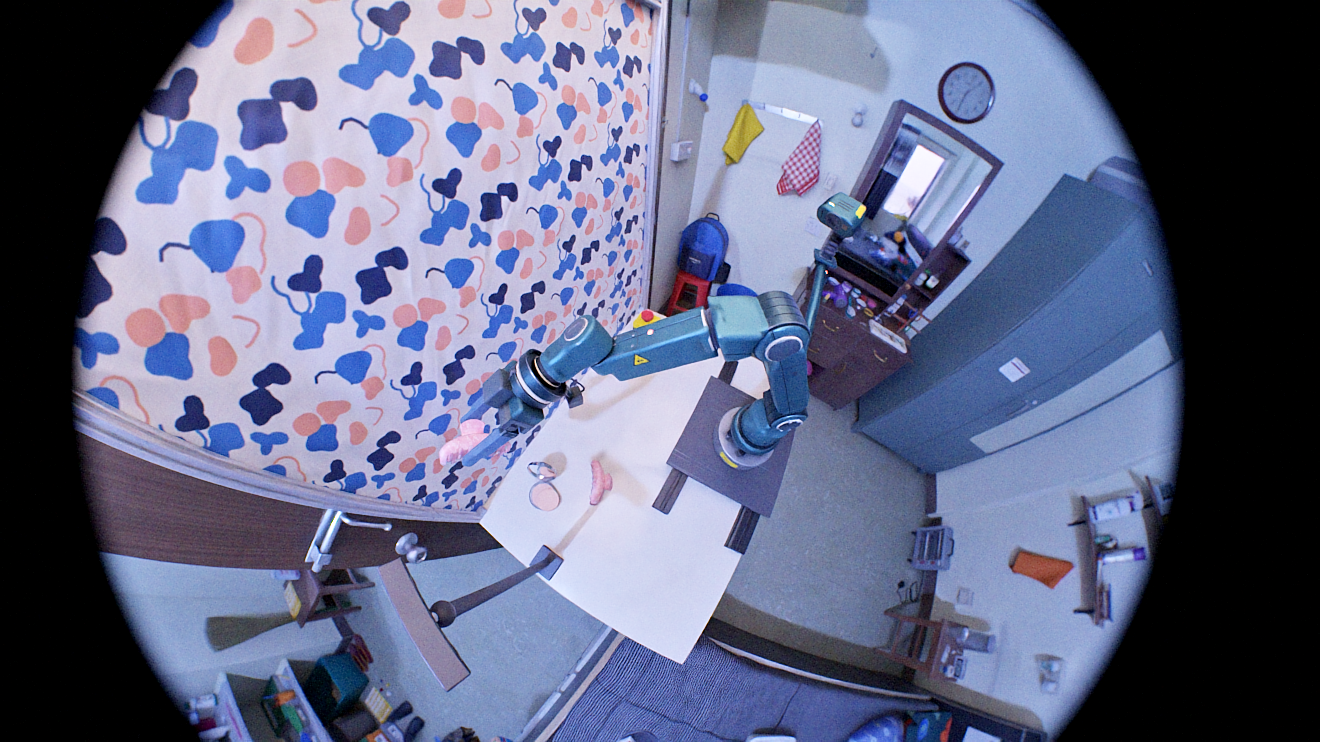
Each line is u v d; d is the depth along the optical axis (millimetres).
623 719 429
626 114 306
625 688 498
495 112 164
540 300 403
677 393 679
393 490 266
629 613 400
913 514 1085
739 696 454
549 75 173
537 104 191
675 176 1065
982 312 548
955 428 813
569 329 247
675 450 548
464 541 599
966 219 490
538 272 366
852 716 301
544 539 481
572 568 450
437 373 281
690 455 541
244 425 78
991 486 628
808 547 1100
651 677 520
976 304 587
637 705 460
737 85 725
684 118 819
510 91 158
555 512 514
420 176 149
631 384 694
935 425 911
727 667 521
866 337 1031
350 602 769
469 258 249
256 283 68
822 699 382
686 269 1604
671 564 455
